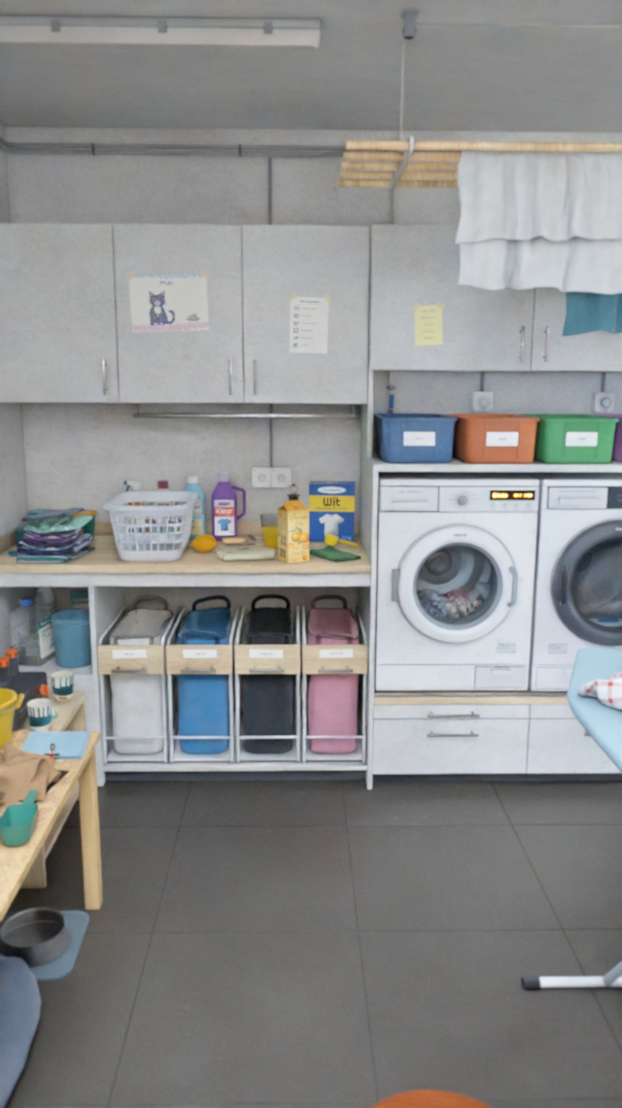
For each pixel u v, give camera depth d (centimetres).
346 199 357.1
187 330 331.8
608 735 171.1
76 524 333.8
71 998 224.3
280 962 238.4
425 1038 211.2
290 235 325.8
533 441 316.8
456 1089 196.0
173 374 335.0
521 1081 198.3
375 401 373.5
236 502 366.9
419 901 266.5
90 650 340.9
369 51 267.0
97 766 338.8
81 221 356.8
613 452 331.3
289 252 327.0
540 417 321.4
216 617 378.7
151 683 337.8
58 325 330.6
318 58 273.0
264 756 344.2
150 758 342.0
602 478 324.0
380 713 333.3
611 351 332.5
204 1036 211.5
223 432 374.9
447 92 304.9
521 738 336.4
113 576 324.0
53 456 375.5
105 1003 222.5
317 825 311.5
